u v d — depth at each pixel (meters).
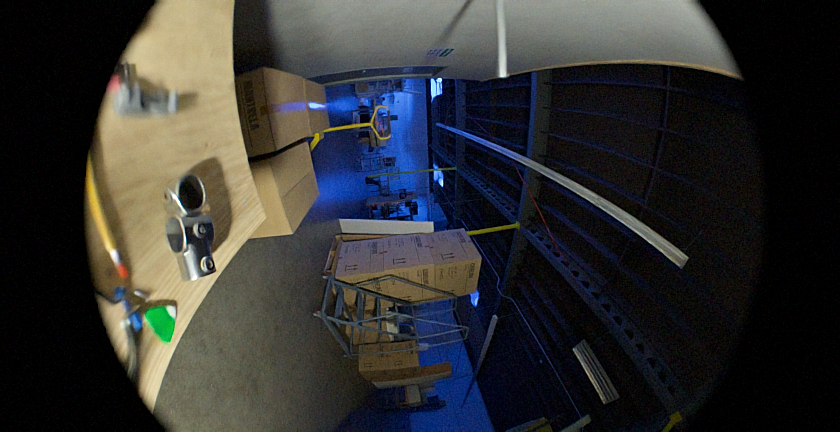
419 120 16.978
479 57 1.828
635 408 1.583
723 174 0.864
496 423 7.701
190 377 0.381
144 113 0.078
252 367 0.883
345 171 5.126
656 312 1.919
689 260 1.454
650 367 1.507
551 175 2.779
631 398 1.669
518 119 5.677
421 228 3.981
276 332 1.326
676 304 1.564
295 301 1.808
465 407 8.924
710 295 0.975
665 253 1.100
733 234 0.731
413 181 19.451
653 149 1.991
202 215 0.177
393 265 3.148
